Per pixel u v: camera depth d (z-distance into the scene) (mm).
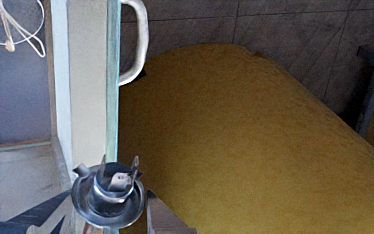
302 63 1798
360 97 2018
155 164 1208
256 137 1167
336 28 1770
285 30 1688
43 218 242
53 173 1640
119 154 1317
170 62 1495
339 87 1939
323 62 1835
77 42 410
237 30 1613
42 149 1575
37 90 813
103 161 257
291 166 1077
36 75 799
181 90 1371
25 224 221
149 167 1213
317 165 1082
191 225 1036
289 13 1659
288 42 1721
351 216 953
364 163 1132
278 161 1093
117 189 261
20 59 774
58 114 824
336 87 1933
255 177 1063
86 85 435
